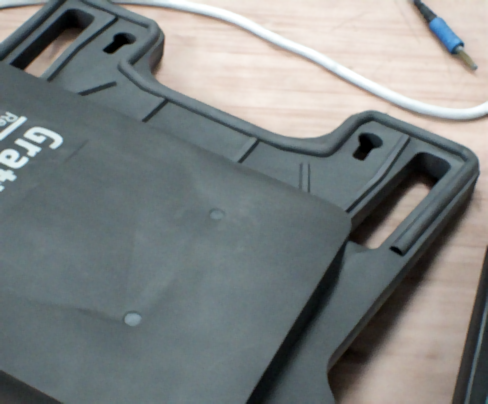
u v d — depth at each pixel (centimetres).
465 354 42.2
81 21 56.2
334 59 56.1
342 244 39.1
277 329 34.9
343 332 38.6
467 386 38.0
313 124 52.9
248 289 36.3
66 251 36.5
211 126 48.4
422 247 43.9
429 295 46.2
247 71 55.4
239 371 33.1
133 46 53.3
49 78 49.4
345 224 40.0
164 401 31.7
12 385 32.0
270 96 54.2
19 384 31.7
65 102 44.0
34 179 39.4
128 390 31.8
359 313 39.6
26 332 33.1
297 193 41.2
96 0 56.0
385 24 58.1
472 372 38.3
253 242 38.4
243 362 33.4
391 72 55.6
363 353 44.2
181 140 43.0
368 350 44.3
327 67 55.3
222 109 53.5
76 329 33.6
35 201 38.5
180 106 49.4
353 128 49.6
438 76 55.4
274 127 52.8
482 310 40.5
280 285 36.7
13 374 31.7
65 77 50.0
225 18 57.7
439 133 52.7
